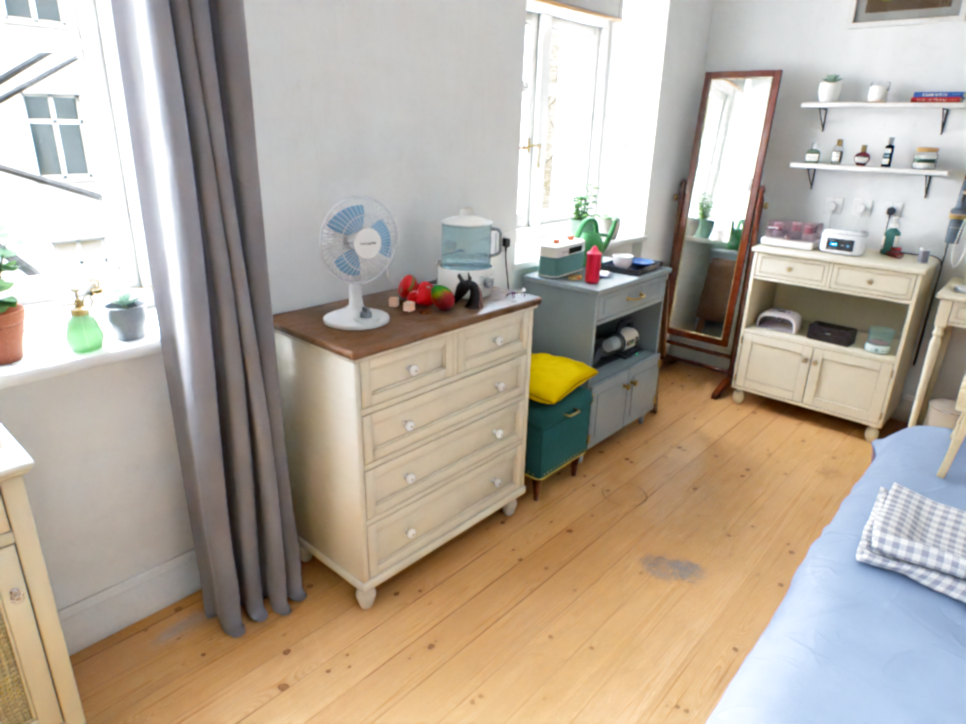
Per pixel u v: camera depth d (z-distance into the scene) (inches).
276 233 71.28
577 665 67.86
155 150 55.49
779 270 121.44
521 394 86.48
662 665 68.13
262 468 67.67
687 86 133.58
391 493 72.12
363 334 66.44
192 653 68.11
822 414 130.07
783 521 93.92
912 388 125.86
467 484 82.62
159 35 50.84
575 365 97.59
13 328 56.45
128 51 53.74
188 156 54.67
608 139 135.34
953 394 121.51
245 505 68.58
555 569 82.52
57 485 62.91
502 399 83.18
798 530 91.88
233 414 64.80
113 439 65.87
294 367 70.61
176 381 64.16
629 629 72.93
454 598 77.02
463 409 77.85
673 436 119.14
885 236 117.65
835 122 123.69
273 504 69.30
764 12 127.26
